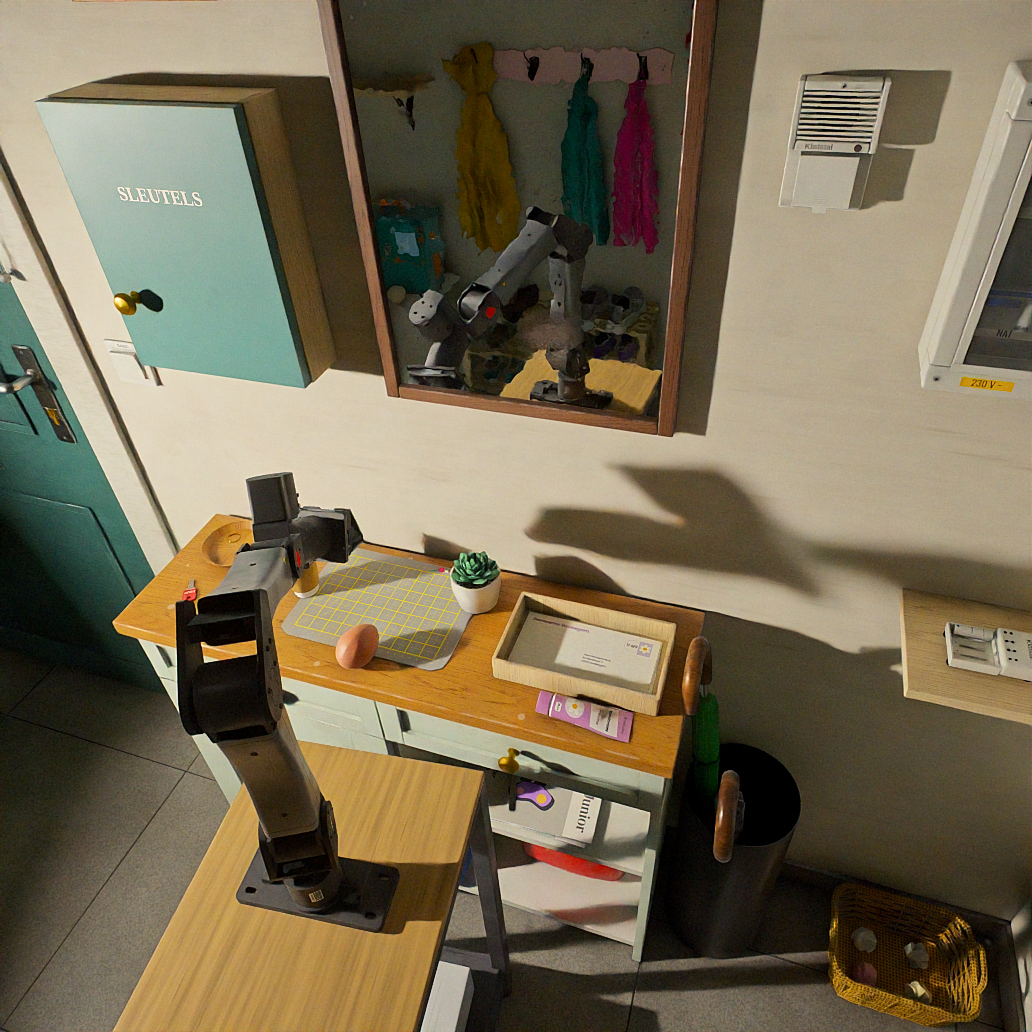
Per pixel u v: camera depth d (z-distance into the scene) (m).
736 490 1.121
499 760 1.183
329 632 1.275
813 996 1.543
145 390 1.395
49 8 0.991
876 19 0.731
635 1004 1.546
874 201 0.829
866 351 0.933
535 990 1.574
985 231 0.730
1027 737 1.241
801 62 0.772
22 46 1.038
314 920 0.928
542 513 1.272
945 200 0.807
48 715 2.153
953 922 1.616
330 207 1.042
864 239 0.855
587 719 1.107
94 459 1.578
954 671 1.016
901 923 1.606
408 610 1.304
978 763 1.314
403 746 1.375
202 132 0.926
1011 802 1.348
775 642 1.287
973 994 1.431
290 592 1.353
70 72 1.039
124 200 1.026
